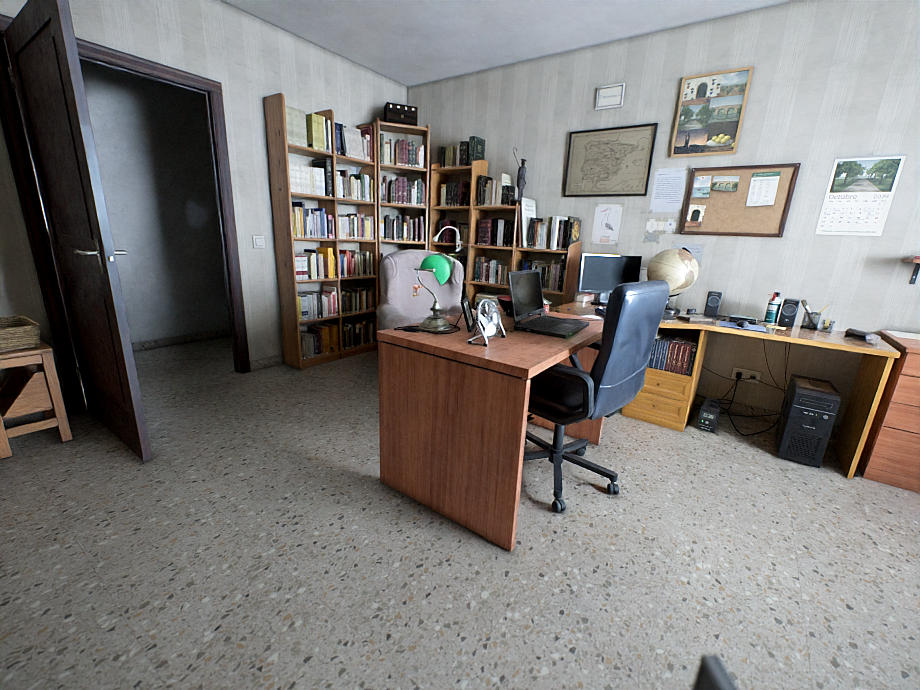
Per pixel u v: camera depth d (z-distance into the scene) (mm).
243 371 3268
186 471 1949
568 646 1197
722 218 2766
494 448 1488
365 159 3552
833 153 2399
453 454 1616
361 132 3596
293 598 1309
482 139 3614
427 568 1452
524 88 3396
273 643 1165
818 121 2410
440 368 1568
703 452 2369
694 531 1708
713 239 2828
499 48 3152
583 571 1472
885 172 2289
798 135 2472
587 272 2925
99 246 1736
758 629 1280
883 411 2111
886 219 2325
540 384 1850
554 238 3256
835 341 2127
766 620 1313
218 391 2897
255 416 2545
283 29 3017
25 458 1990
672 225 2955
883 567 1561
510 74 3443
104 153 3267
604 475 1940
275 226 3219
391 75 3801
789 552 1615
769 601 1385
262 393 2899
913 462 2052
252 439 2269
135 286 3599
